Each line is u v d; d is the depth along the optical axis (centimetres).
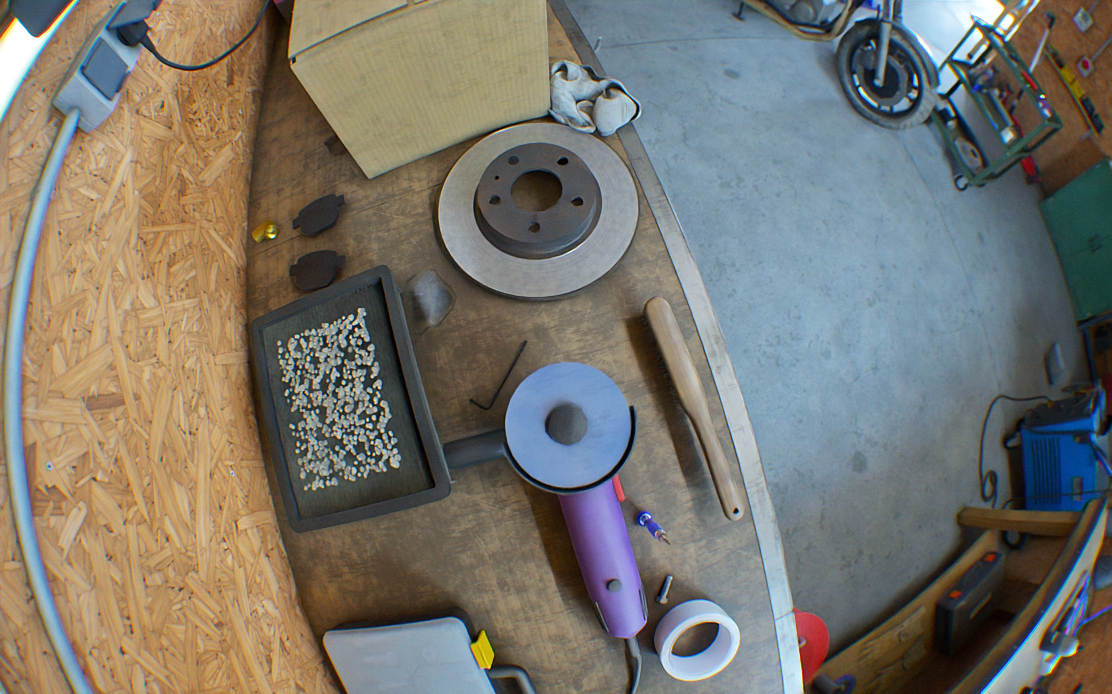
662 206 56.1
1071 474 68.8
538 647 42.7
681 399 46.5
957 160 147.1
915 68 117.6
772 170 157.2
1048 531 59.0
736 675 40.2
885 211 152.6
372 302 47.5
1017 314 138.2
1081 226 113.7
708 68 172.1
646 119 163.7
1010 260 146.3
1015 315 138.1
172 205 39.0
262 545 41.6
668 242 54.8
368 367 46.8
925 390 132.3
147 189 33.8
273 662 32.2
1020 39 118.1
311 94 39.3
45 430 15.3
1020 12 114.2
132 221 31.1
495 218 51.8
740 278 145.7
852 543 119.7
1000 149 168.3
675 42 176.8
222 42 49.4
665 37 177.8
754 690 39.2
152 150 34.4
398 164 58.2
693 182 155.7
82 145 21.5
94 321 24.2
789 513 124.7
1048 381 126.4
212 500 35.9
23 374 13.8
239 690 24.4
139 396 29.1
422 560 45.8
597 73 62.6
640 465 48.2
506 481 48.1
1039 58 107.6
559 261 53.3
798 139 161.6
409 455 44.2
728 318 142.3
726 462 44.3
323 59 35.7
